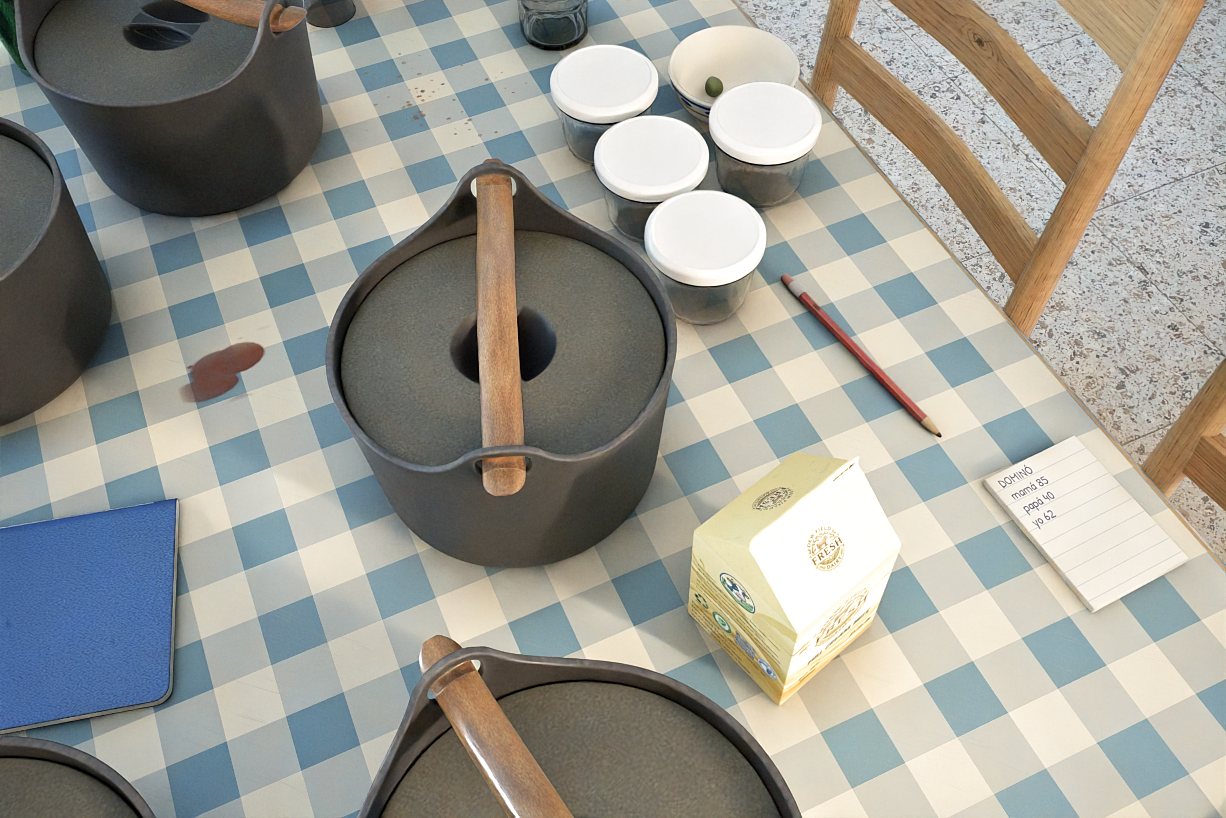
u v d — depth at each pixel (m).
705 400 0.798
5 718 0.666
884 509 0.743
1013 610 0.700
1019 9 2.266
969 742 0.652
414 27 1.055
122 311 0.858
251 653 0.694
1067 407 0.788
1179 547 0.723
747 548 0.573
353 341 0.682
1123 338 1.774
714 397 0.799
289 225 0.907
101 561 0.725
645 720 0.541
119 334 0.845
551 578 0.719
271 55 0.828
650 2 1.070
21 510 0.757
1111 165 0.902
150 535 0.736
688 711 0.544
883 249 0.879
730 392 0.801
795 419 0.786
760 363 0.816
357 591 0.716
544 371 0.663
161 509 0.747
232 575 0.725
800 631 0.584
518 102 0.990
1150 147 2.025
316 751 0.657
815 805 0.633
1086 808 0.630
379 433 0.642
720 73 0.990
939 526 0.735
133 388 0.815
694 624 0.698
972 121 2.077
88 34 0.860
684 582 0.715
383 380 0.663
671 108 0.981
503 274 0.646
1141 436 1.668
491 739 0.499
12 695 0.674
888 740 0.654
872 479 0.757
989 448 0.769
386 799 0.523
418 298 0.700
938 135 1.100
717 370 0.813
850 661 0.682
